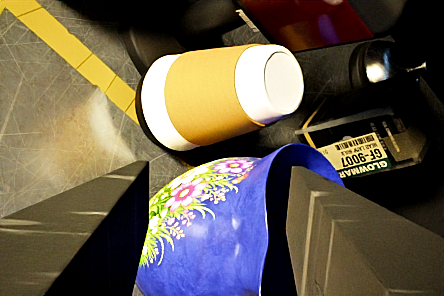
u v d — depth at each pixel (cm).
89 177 43.7
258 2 44.1
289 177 44.0
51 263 6.3
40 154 41.4
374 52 71.4
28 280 5.9
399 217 7.9
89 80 45.6
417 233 7.4
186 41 50.6
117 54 48.0
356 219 7.7
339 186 8.9
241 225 37.1
